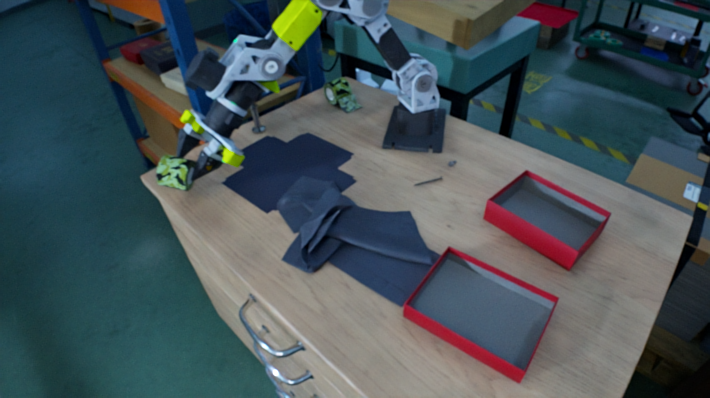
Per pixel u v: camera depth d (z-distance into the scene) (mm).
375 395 460
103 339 1202
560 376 463
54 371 1114
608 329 505
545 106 2201
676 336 986
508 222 631
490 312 535
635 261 587
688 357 937
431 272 563
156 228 1583
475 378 469
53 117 2414
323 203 700
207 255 773
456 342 493
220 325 1237
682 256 861
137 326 1239
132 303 1307
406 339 513
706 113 2122
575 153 1851
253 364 1135
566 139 1943
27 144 2174
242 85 669
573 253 559
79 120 2349
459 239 640
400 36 1136
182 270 1412
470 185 742
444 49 1048
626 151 1851
